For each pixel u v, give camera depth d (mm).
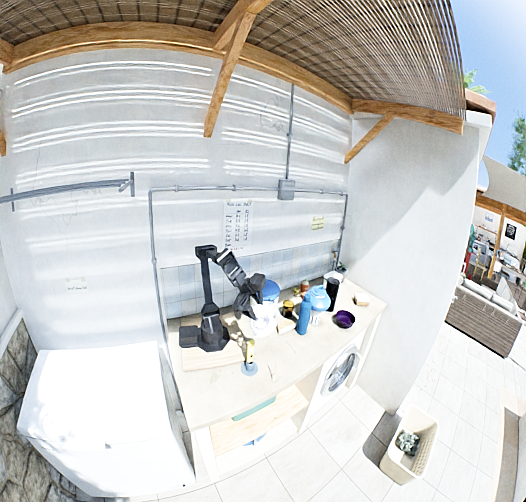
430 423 861
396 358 1285
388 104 1182
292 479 892
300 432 1239
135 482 521
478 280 3520
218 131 1031
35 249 568
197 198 1060
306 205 1512
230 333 1067
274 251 1431
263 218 1325
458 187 844
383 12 391
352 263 1757
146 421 557
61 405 395
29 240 536
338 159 1605
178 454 629
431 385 1361
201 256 977
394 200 1338
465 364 1380
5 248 417
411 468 693
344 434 1183
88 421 424
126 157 803
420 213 1140
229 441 861
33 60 309
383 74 827
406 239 1259
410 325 1200
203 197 1077
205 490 767
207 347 936
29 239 536
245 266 1326
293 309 1347
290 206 1427
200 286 1179
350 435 1163
